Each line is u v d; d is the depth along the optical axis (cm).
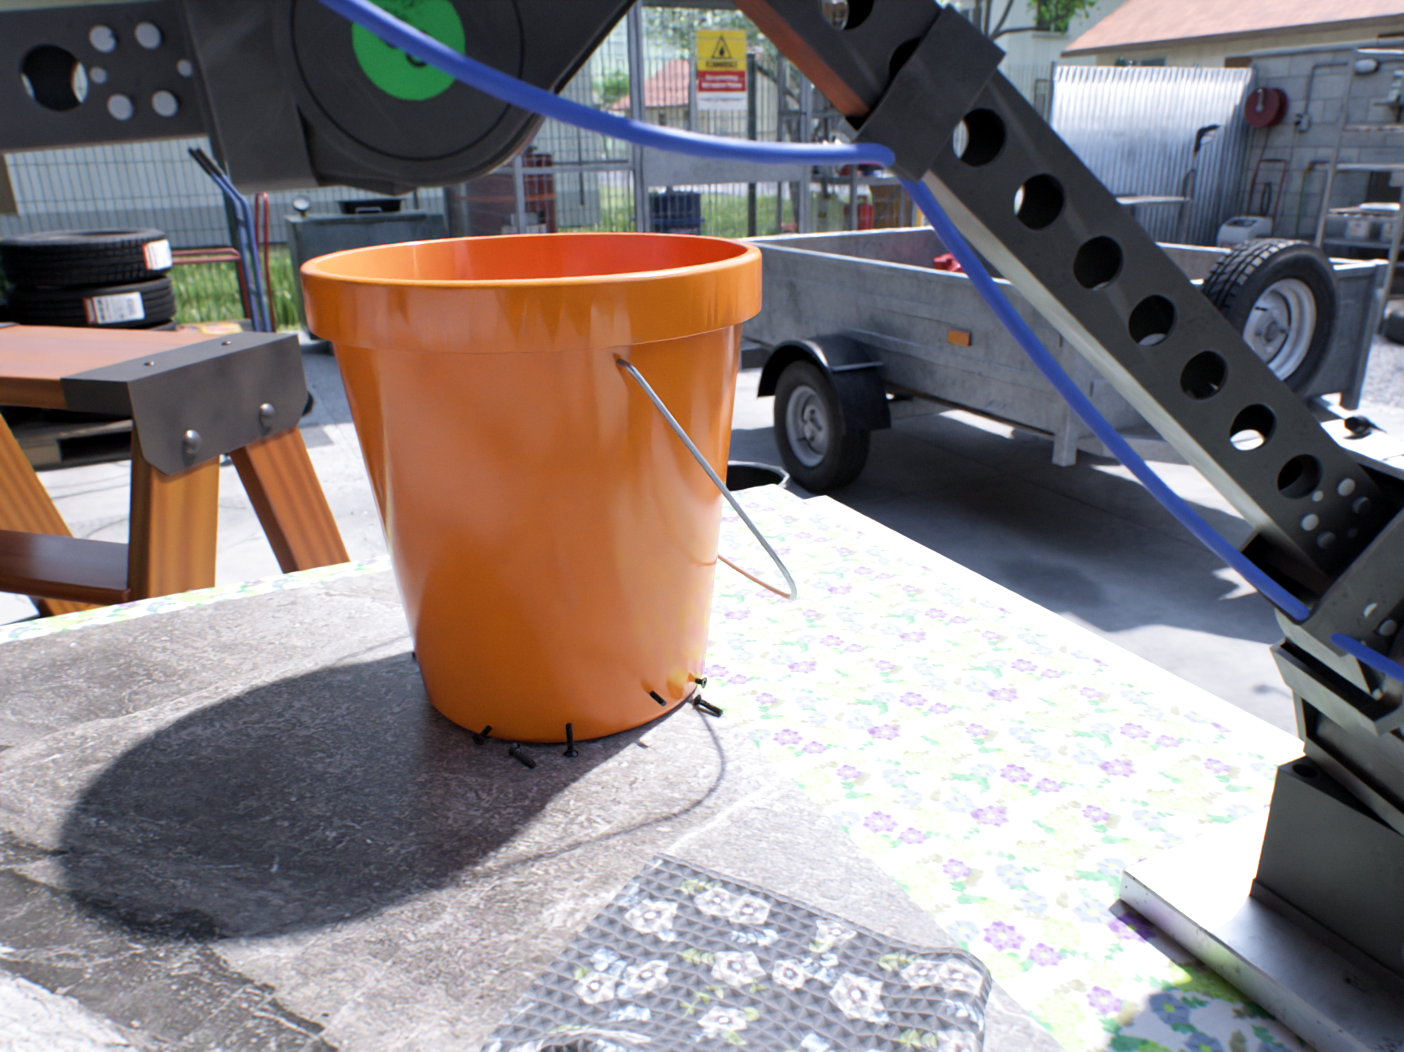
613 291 49.1
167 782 58.5
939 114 28.6
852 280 354.8
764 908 47.5
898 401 360.5
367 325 50.4
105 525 353.1
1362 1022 39.5
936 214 29.3
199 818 55.3
